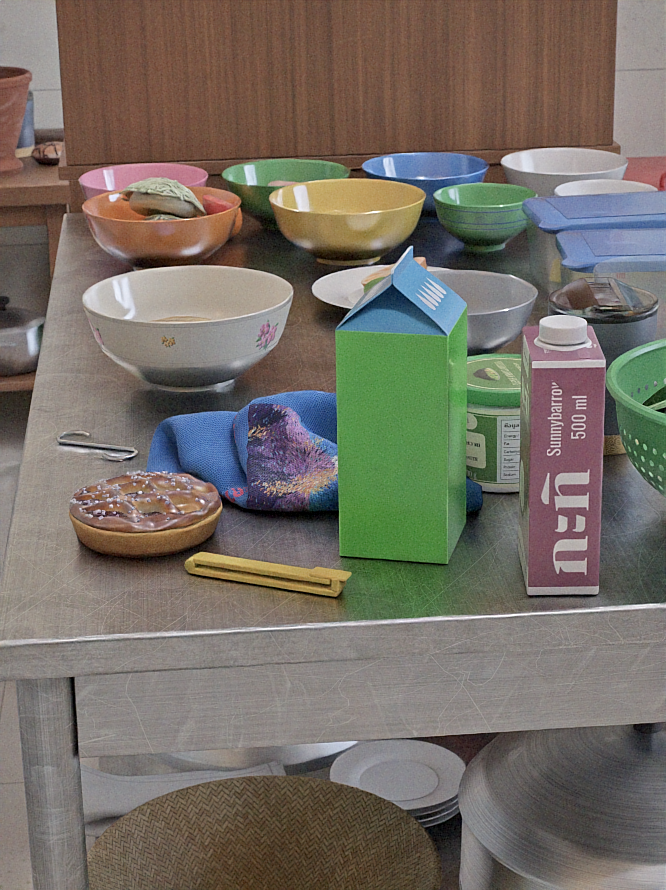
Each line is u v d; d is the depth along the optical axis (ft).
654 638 4.056
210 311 5.743
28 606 4.085
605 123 7.765
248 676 4.078
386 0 7.515
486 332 5.458
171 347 5.224
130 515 4.314
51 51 12.998
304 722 4.129
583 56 7.663
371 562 4.271
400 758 6.904
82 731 4.087
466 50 7.611
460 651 4.024
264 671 4.078
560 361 3.902
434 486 4.190
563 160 7.591
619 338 4.751
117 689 4.060
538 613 4.014
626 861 4.740
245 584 4.171
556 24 7.609
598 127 7.768
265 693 4.096
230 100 7.593
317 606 4.057
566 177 7.142
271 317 5.312
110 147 7.613
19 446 12.696
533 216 6.291
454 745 7.201
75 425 5.177
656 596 4.072
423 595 4.100
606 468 4.795
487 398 4.539
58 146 12.287
